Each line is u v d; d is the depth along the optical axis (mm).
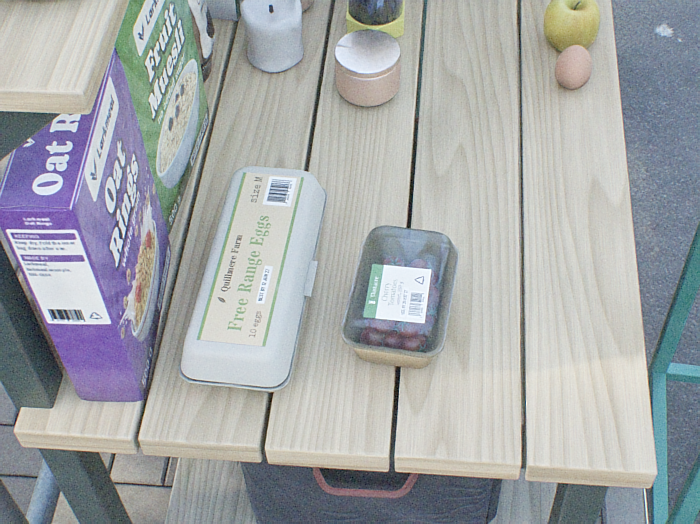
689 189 2234
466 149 1199
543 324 1046
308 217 1059
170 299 1103
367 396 1003
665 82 2440
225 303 990
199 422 993
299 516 1362
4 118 724
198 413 999
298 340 1046
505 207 1143
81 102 670
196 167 1199
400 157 1195
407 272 998
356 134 1221
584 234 1115
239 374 967
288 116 1244
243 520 1423
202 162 1218
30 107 678
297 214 1055
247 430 985
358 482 1271
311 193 1076
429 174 1177
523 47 1304
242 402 1004
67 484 1138
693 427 1884
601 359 1018
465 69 1282
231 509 1434
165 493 1847
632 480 956
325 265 1103
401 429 979
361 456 967
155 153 1056
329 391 1008
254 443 977
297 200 1066
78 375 974
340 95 1263
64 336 923
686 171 2266
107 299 879
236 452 986
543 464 952
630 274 1080
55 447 1012
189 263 1112
